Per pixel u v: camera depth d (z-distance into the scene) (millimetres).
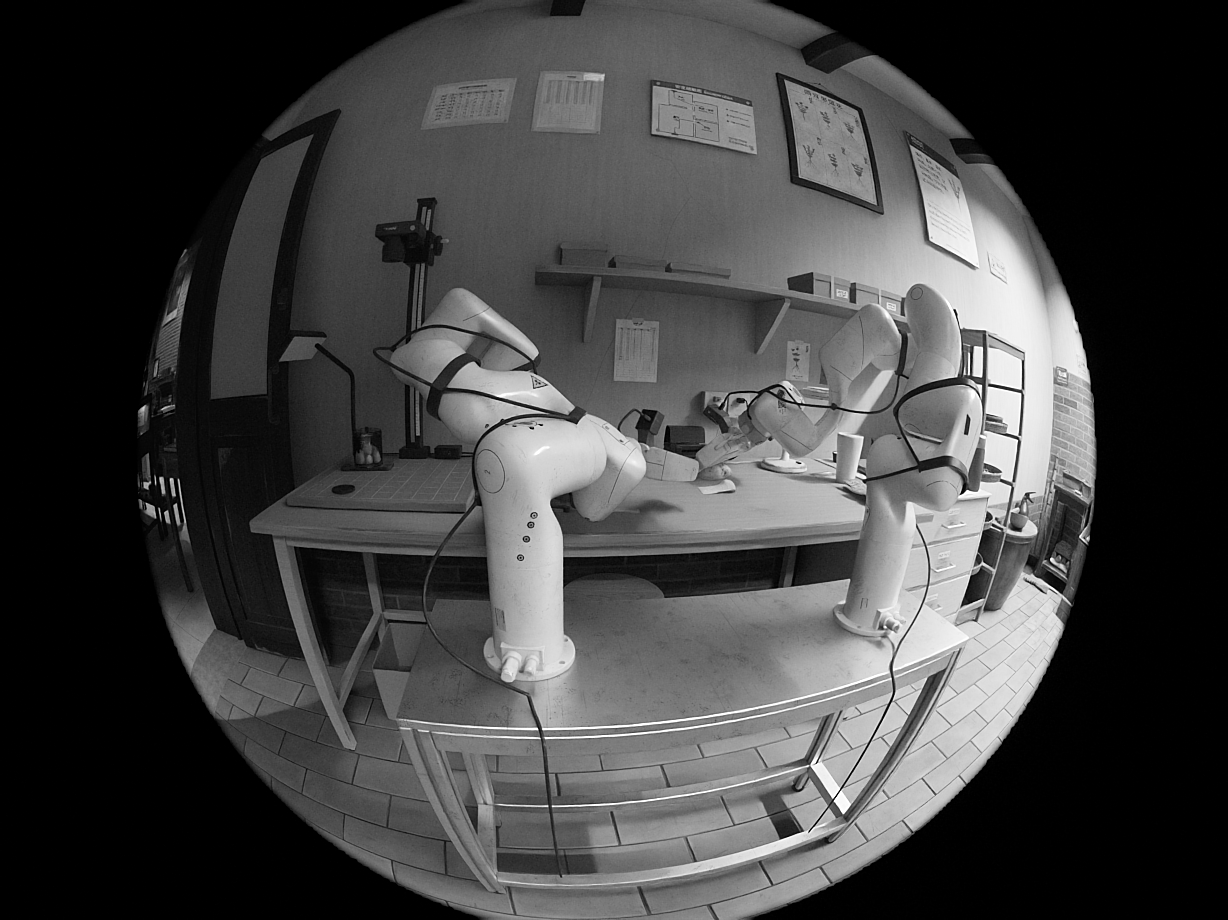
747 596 793
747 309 1622
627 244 1506
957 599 1354
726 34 1318
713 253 1559
